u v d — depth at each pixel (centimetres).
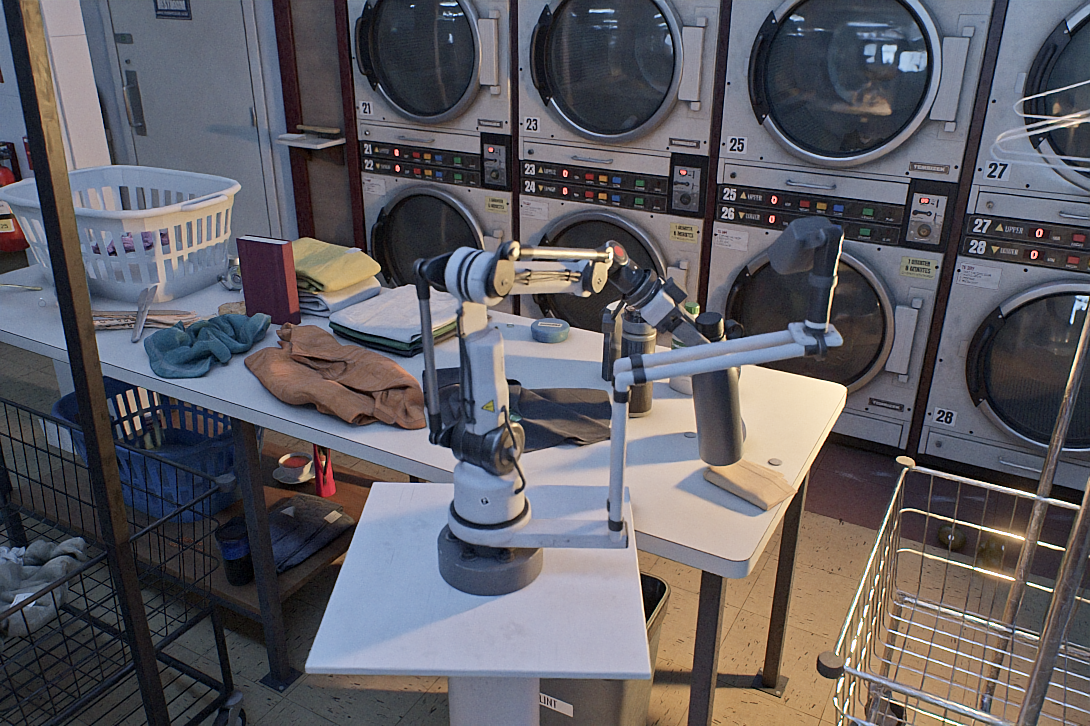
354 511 265.3
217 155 457.8
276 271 224.4
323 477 269.6
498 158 373.6
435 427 122.4
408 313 226.7
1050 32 263.7
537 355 213.8
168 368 201.4
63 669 235.7
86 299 143.0
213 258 255.7
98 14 465.4
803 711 223.9
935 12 276.4
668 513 152.5
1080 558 112.4
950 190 292.4
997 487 187.9
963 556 283.2
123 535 163.1
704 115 323.5
